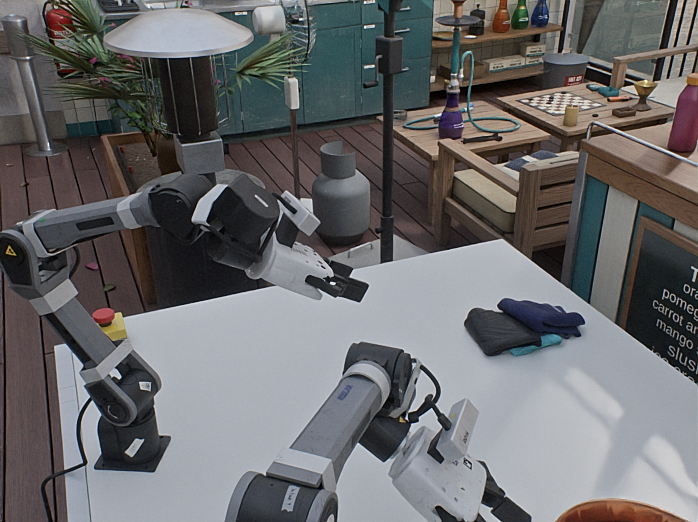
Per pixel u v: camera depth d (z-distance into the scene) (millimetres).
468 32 5978
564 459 1252
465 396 1393
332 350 1526
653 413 1350
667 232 1612
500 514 960
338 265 1143
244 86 5051
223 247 993
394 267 1825
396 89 5482
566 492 1191
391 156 3245
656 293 1677
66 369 1500
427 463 907
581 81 5697
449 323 1605
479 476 945
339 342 1551
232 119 5122
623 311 1789
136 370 1229
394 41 2990
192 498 1192
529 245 3152
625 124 4201
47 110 5261
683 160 1544
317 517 637
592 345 1529
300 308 1669
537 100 4564
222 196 961
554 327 1542
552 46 6534
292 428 1325
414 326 1597
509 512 955
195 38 2372
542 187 3093
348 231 3802
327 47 5151
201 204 974
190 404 1389
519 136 4032
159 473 1241
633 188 1680
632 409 1359
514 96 4661
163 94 2581
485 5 6129
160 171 3396
